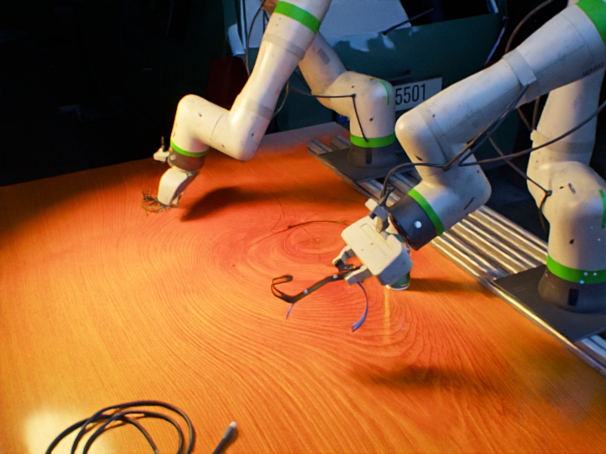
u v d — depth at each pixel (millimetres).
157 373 1409
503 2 3273
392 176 2117
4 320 1595
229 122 1846
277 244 1858
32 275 1765
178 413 1305
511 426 1243
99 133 5152
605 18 1205
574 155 1508
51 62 7065
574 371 1366
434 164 1300
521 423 1249
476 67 3285
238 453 1212
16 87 6312
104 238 1925
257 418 1285
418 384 1350
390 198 1984
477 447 1203
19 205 2133
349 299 1616
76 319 1587
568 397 1303
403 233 1347
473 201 1340
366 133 2120
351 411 1292
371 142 2130
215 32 2832
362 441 1225
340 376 1380
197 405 1322
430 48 3120
